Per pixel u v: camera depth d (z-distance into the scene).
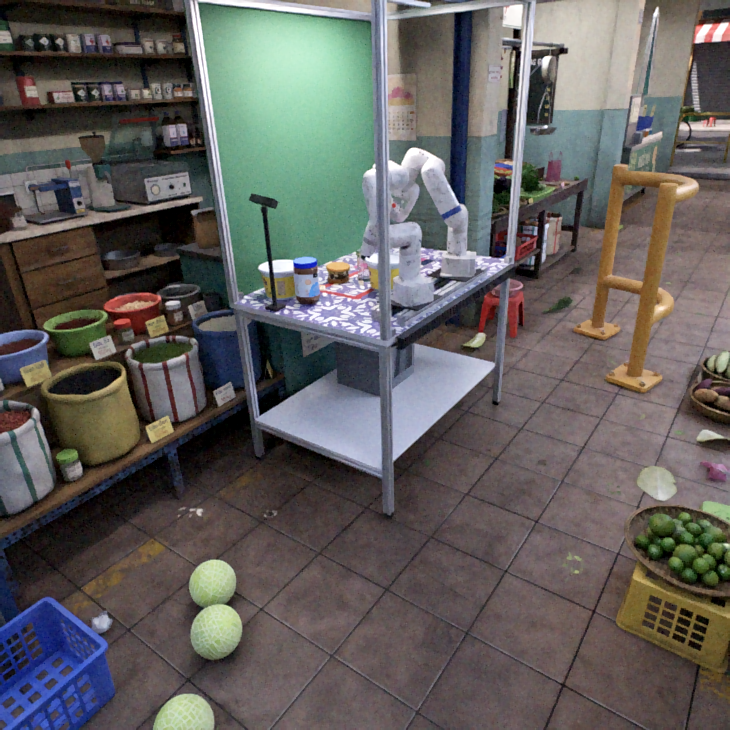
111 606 1.893
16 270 3.332
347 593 1.904
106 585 1.976
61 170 3.919
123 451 2.143
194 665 1.685
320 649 1.717
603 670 1.621
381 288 1.802
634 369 3.103
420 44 3.470
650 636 1.701
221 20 1.962
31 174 3.770
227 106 2.064
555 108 6.277
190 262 2.874
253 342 2.582
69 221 3.537
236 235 2.238
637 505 2.243
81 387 2.093
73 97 3.885
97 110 4.036
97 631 1.781
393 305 2.049
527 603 1.840
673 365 3.317
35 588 1.975
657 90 9.178
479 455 2.585
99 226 4.226
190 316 2.675
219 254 2.740
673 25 8.745
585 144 6.233
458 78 3.349
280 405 2.610
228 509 2.313
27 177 3.754
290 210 2.455
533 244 4.653
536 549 2.051
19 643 1.775
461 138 3.476
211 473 2.538
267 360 2.725
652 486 2.316
